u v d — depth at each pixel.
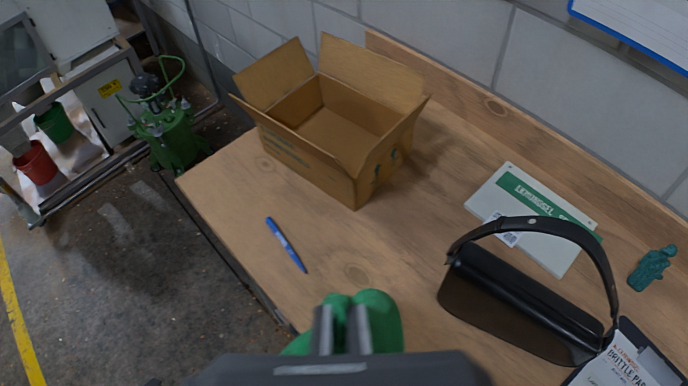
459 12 0.739
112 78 1.803
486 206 0.737
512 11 0.651
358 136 0.867
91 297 1.631
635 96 0.562
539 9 0.607
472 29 0.742
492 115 0.822
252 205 0.768
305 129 0.885
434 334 0.607
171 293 1.651
